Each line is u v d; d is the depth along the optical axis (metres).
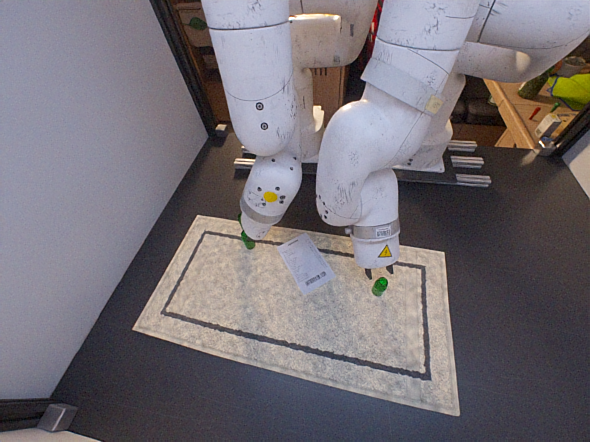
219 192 0.608
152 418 0.350
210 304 0.440
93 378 0.384
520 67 0.317
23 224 0.321
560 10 0.196
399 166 0.578
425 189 0.572
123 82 0.446
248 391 0.363
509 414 0.327
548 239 0.476
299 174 0.342
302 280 0.455
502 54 0.358
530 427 0.317
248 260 0.487
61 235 0.369
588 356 0.359
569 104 0.929
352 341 0.390
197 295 0.451
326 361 0.376
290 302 0.433
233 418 0.345
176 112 0.597
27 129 0.315
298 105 0.307
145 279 0.481
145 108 0.503
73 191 0.380
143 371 0.386
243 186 0.615
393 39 0.208
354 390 0.352
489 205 0.534
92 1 0.376
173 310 0.437
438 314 0.405
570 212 0.510
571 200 0.527
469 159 0.596
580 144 0.559
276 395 0.358
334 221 0.332
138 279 0.482
